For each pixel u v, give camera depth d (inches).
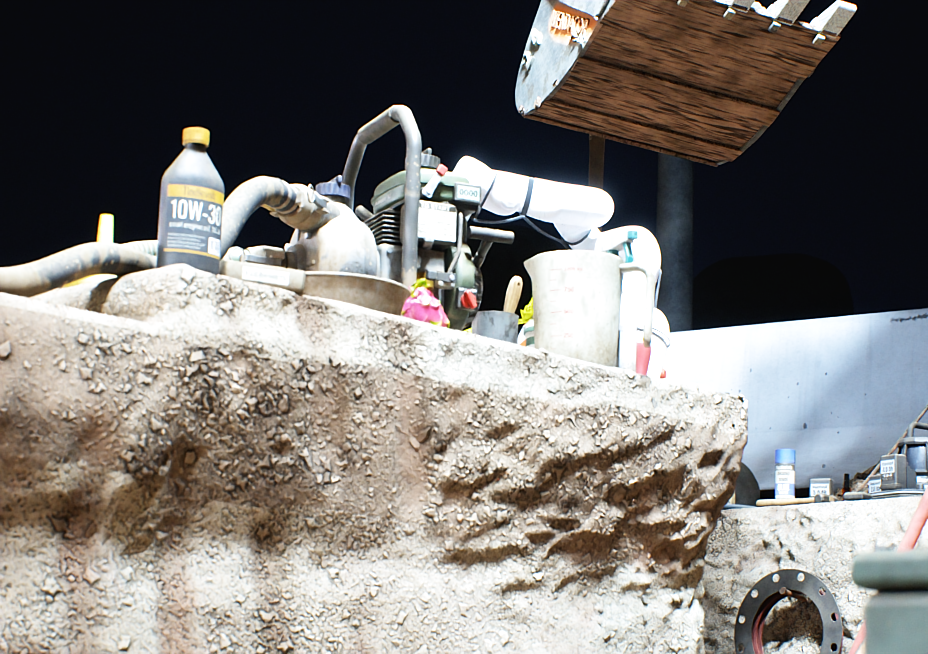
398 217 142.01
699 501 143.31
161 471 110.94
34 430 104.49
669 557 141.66
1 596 104.33
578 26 215.21
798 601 266.59
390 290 124.23
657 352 174.96
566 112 222.05
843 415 342.25
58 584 106.54
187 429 112.19
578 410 134.04
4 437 103.63
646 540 139.50
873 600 60.26
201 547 114.80
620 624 136.44
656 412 139.84
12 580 104.93
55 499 106.04
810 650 263.77
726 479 145.75
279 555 118.33
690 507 142.61
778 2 211.96
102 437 107.60
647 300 139.47
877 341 342.51
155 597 111.62
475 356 128.08
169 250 114.79
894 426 336.27
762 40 214.58
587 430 134.62
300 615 118.04
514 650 129.02
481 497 127.99
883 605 59.96
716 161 233.20
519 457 130.05
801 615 265.71
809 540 267.92
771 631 269.89
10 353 103.87
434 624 124.35
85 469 107.21
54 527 106.56
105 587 108.80
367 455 121.27
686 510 142.32
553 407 132.17
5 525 104.93
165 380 110.47
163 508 112.28
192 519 114.15
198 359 112.22
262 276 118.07
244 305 115.77
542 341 139.50
